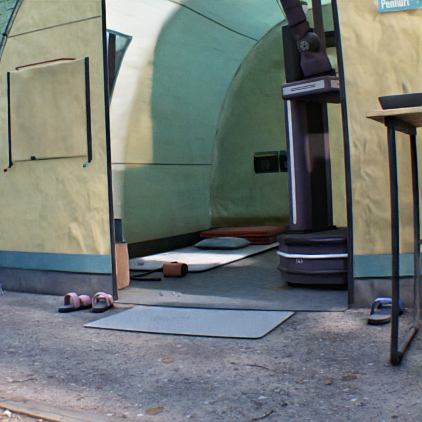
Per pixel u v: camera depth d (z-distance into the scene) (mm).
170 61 4849
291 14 2989
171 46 4766
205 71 5329
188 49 4946
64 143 3171
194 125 5493
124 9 4043
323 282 2865
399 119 1687
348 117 2473
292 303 2639
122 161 4679
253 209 5737
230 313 2525
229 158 5882
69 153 3151
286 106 3248
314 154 3230
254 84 5771
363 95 2446
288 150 3237
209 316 2493
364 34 2447
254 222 5730
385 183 2387
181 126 5296
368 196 2417
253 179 5752
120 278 3274
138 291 3217
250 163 5766
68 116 3164
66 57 3193
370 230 2408
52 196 3216
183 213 5433
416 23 2334
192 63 5109
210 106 5698
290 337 2064
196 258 4377
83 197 3113
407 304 2310
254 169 5674
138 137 4815
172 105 5098
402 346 1698
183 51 4913
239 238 4904
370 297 2391
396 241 1577
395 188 1586
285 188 5594
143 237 4909
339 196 5307
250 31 5465
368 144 2428
